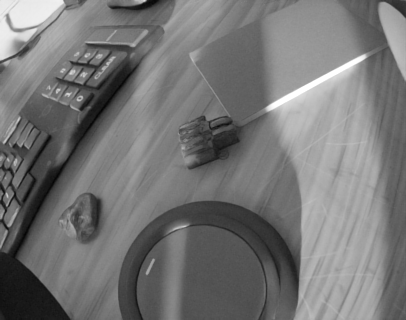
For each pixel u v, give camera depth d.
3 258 0.062
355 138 0.156
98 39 0.276
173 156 0.190
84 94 0.228
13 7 0.417
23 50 0.423
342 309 0.115
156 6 0.313
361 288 0.117
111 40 0.263
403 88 0.161
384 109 0.159
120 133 0.217
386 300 0.108
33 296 0.070
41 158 0.214
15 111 0.315
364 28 0.190
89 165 0.212
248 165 0.170
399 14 0.050
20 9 0.434
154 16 0.299
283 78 0.188
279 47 0.204
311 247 0.136
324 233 0.137
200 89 0.213
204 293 0.132
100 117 0.236
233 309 0.124
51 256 0.182
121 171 0.198
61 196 0.207
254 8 0.249
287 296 0.120
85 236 0.174
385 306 0.107
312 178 0.154
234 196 0.163
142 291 0.142
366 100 0.166
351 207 0.139
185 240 0.150
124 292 0.144
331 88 0.178
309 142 0.165
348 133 0.159
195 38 0.249
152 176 0.188
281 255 0.131
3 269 0.061
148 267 0.148
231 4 0.264
